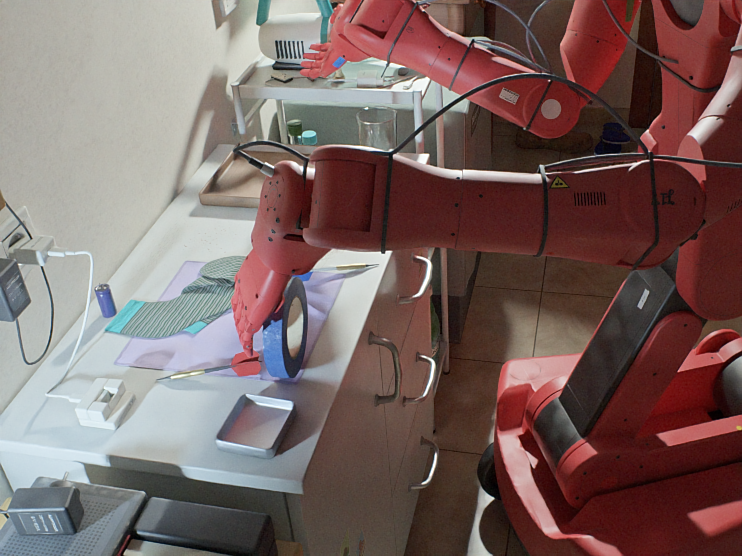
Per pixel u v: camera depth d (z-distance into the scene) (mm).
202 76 1620
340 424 1181
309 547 1080
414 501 1843
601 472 1460
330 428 1132
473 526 1901
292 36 1718
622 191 830
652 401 1441
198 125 1621
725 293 1290
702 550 1389
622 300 1432
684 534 1398
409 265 1572
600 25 1287
